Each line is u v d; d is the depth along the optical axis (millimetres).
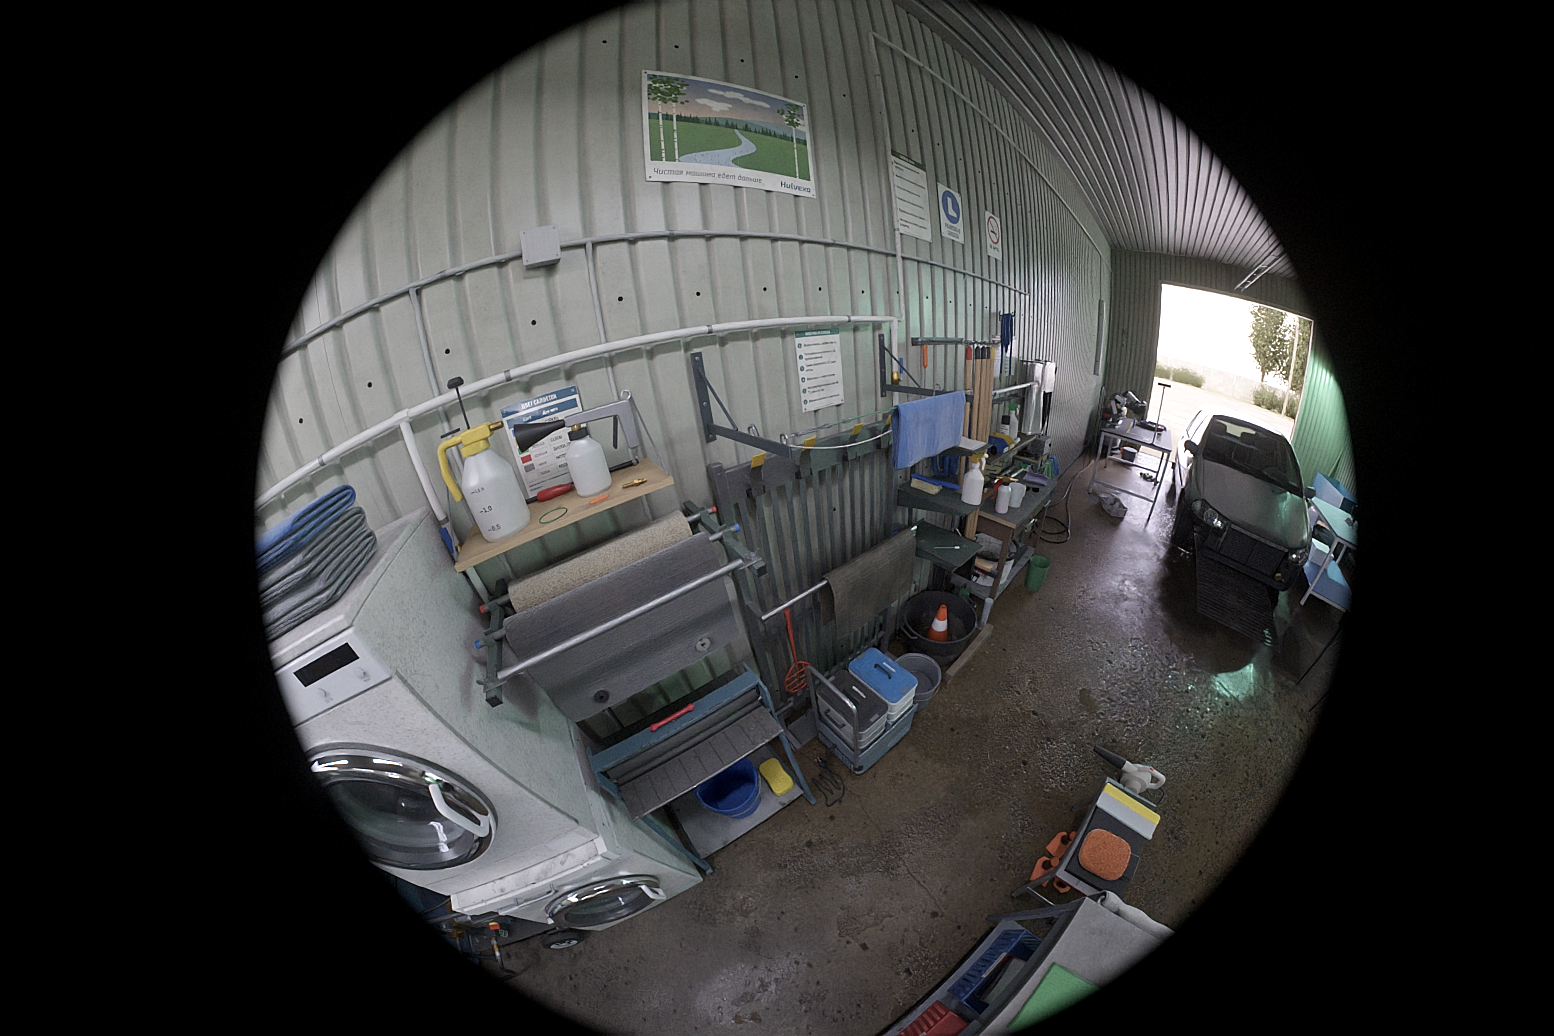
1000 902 860
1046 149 1736
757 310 999
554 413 751
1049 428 3317
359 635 238
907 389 1364
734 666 1506
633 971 655
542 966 544
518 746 556
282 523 160
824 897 1027
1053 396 3136
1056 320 2675
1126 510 3275
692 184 705
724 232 811
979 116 1172
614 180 585
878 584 1519
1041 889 850
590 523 915
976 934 763
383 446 474
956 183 1281
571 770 749
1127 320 4449
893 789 1465
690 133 615
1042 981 266
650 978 641
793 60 606
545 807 505
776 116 708
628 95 461
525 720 663
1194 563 2406
